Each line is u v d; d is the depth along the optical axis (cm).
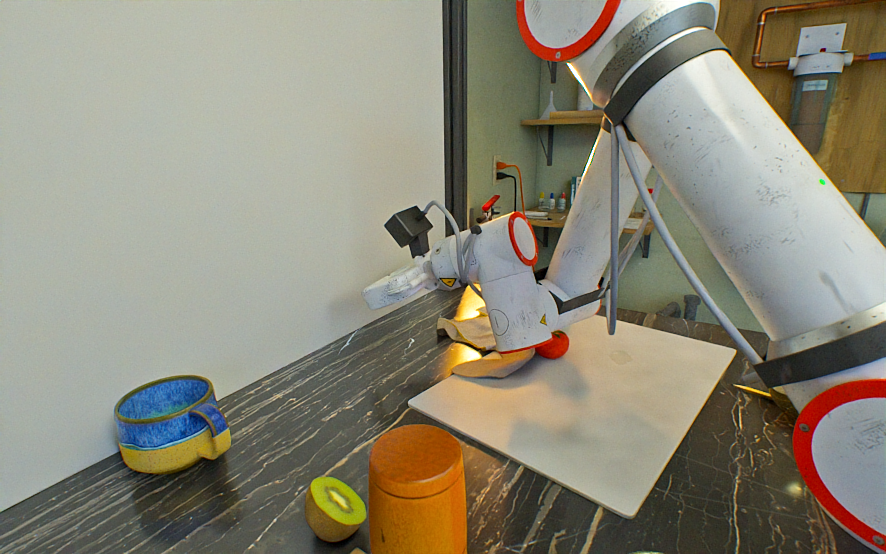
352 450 54.5
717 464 51.2
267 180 67.2
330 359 76.9
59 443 49.7
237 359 67.0
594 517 44.4
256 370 70.1
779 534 42.2
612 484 48.0
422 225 73.2
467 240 65.1
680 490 47.6
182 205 57.3
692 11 36.4
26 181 44.4
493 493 47.6
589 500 46.5
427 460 30.9
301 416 61.3
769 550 40.6
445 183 107.8
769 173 33.0
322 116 74.3
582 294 67.5
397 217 70.2
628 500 45.8
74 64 46.4
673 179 38.1
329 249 79.6
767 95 168.7
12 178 43.6
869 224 164.4
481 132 167.3
